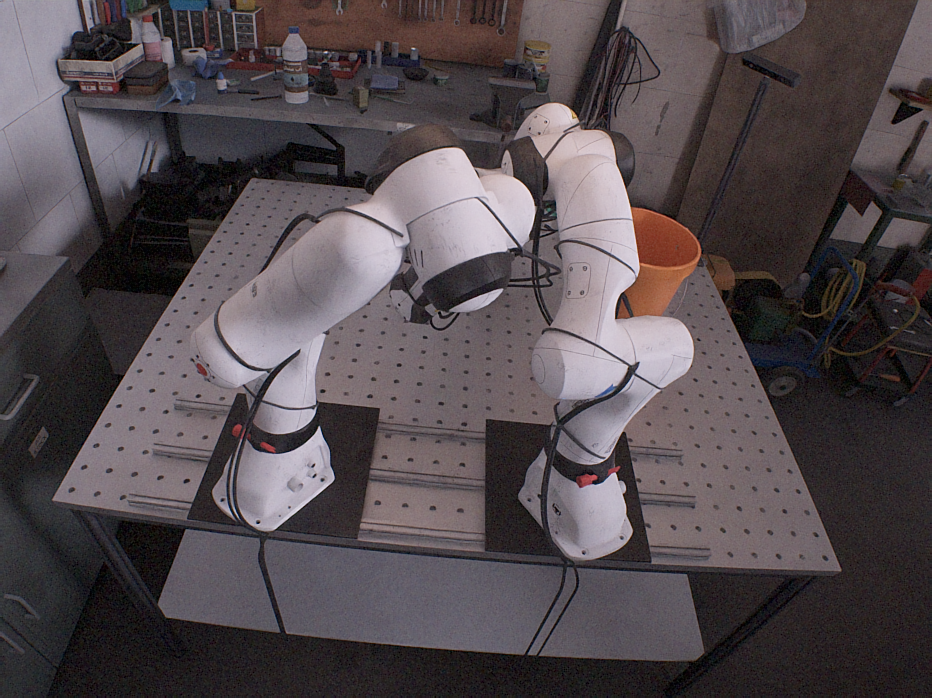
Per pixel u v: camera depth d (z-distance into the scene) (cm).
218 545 156.0
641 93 251.0
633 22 231.3
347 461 108.0
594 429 90.6
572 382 80.1
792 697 160.9
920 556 201.2
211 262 152.4
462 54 240.2
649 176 277.4
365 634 143.3
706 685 162.4
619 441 118.7
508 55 239.8
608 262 81.6
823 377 272.7
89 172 202.3
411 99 205.3
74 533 144.5
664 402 132.1
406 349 135.9
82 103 184.8
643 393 86.6
